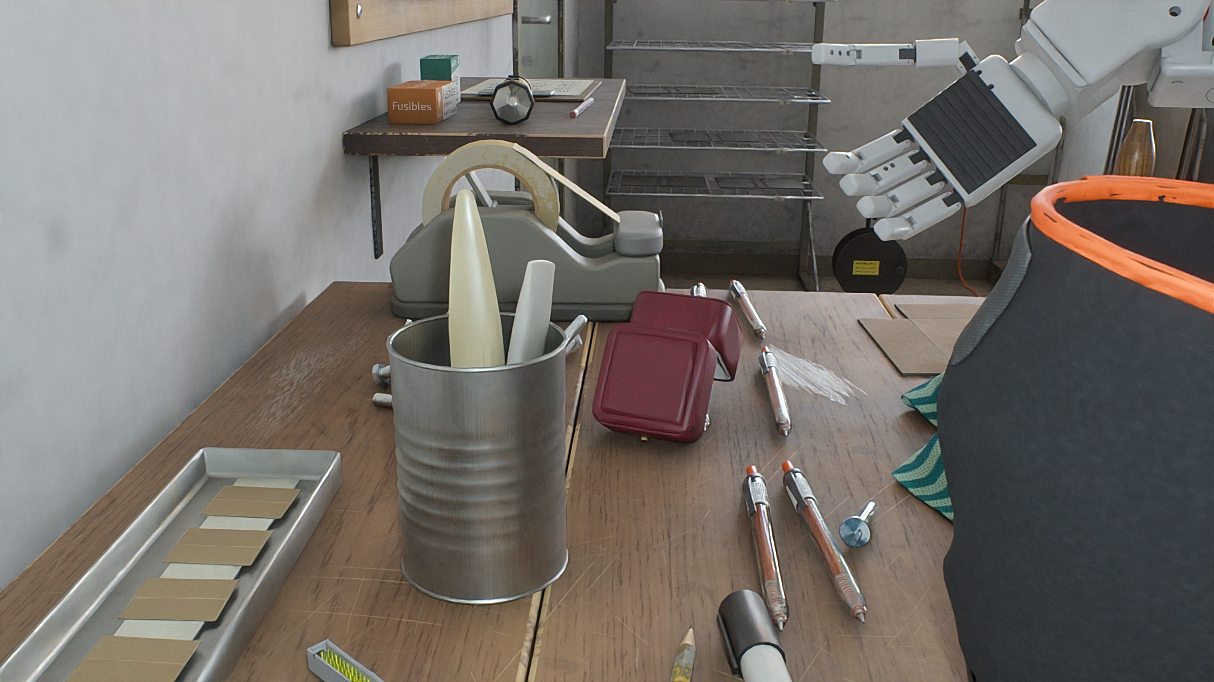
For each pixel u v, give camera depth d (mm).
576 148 980
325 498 505
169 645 394
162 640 397
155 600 423
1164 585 248
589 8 3872
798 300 857
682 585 450
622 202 4104
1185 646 250
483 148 790
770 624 394
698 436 585
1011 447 270
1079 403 252
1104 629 262
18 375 483
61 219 516
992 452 275
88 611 417
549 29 2880
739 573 459
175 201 643
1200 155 3384
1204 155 3649
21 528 488
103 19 549
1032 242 273
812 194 4055
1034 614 277
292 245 859
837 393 663
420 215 1333
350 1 939
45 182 501
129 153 583
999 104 731
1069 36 680
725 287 3987
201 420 612
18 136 477
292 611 427
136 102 589
